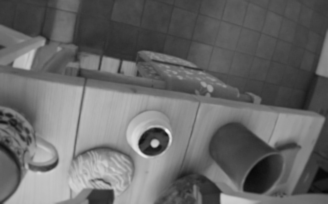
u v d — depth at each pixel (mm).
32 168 196
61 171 301
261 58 1458
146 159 337
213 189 90
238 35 1360
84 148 302
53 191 305
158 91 341
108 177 301
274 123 400
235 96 467
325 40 1611
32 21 1004
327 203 50
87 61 919
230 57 1384
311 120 438
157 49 1228
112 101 297
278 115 400
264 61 1472
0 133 189
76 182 294
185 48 1277
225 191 86
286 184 475
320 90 1523
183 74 503
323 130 1438
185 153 359
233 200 78
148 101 312
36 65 1063
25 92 260
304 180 1495
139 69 673
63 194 311
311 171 1459
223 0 1270
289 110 439
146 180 347
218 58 1360
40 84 263
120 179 312
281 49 1492
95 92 287
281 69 1538
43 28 1029
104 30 1119
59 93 273
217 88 456
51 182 300
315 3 1496
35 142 243
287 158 425
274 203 51
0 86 248
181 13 1216
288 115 407
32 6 985
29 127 238
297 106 1696
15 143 197
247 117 375
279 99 1607
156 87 418
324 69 1593
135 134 299
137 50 1196
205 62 1340
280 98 1608
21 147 204
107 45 1143
